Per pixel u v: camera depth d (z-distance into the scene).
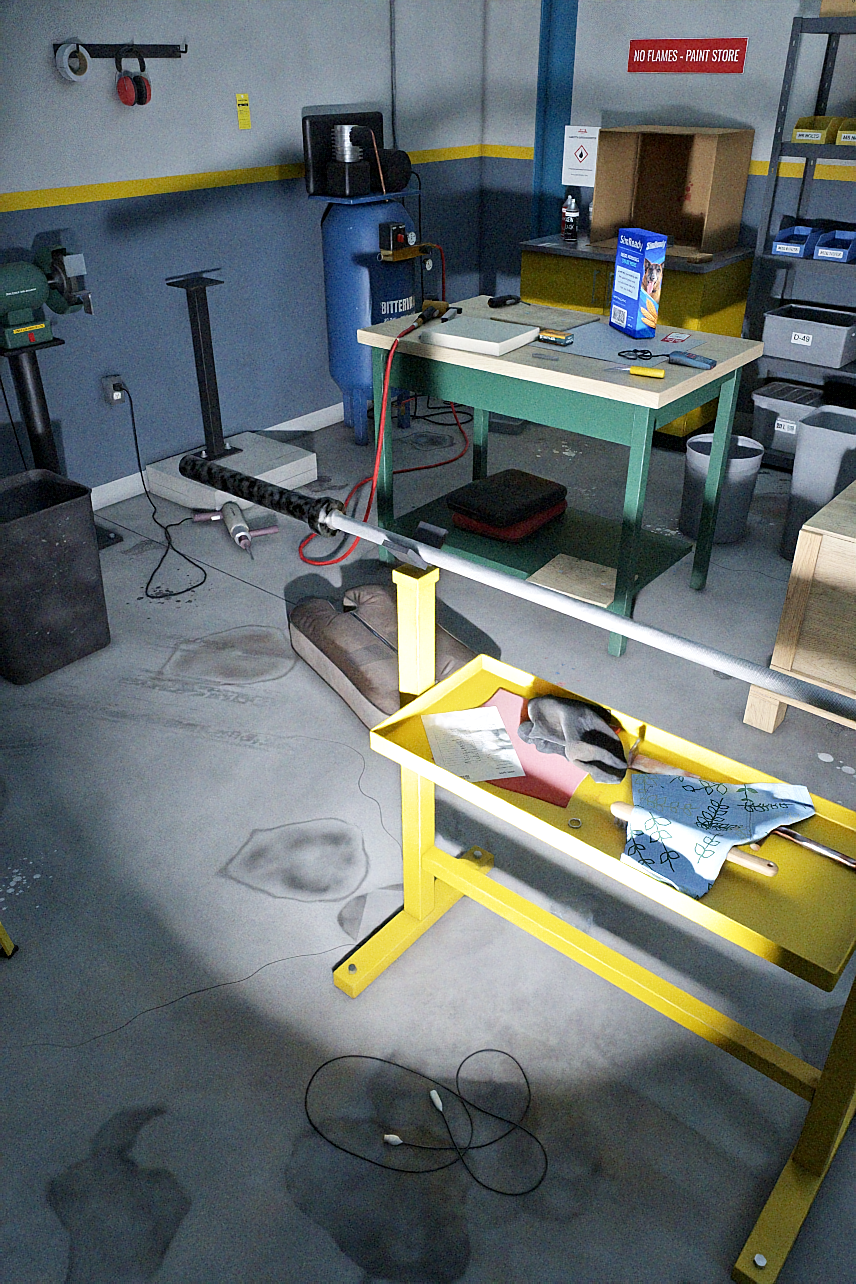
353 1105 1.805
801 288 4.564
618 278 3.193
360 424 4.808
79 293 3.436
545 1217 1.630
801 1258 1.573
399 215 4.390
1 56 3.291
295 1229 1.614
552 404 2.924
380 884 2.287
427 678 1.821
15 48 3.317
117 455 4.179
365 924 2.181
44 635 3.000
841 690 2.745
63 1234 1.608
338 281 4.476
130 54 3.632
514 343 3.015
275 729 2.815
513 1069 1.868
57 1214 1.635
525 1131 1.760
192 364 4.326
